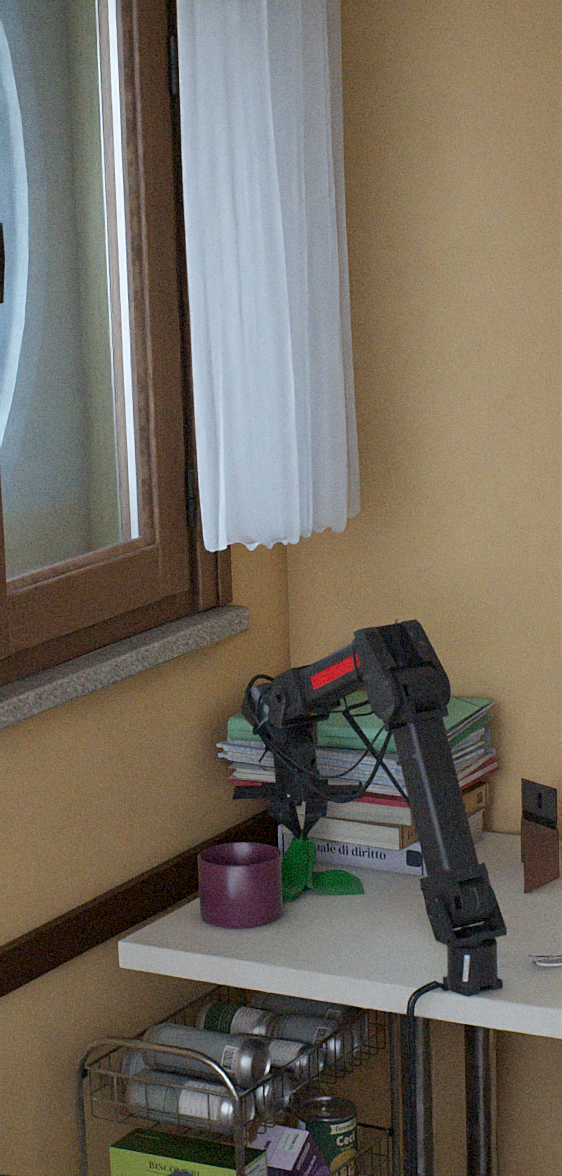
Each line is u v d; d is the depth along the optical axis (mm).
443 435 3908
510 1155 4084
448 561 3944
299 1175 3678
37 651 3532
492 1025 3301
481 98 3776
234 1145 3536
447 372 3886
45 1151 3626
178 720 3845
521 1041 4036
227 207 3551
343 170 3622
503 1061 4058
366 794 3784
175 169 3735
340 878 3759
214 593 3880
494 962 3321
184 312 3774
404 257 3884
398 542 3979
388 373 3933
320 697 3507
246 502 3579
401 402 3932
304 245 3543
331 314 3646
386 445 3958
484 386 3861
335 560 4037
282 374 3698
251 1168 3583
